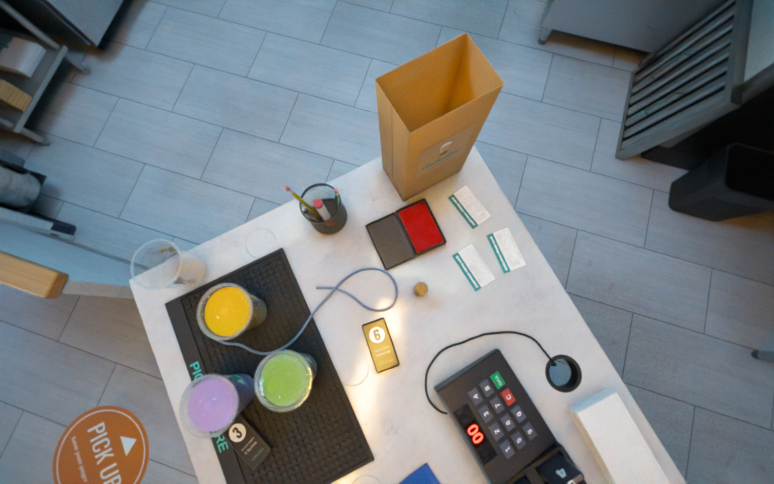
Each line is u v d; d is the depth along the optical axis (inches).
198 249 29.73
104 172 68.57
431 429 26.25
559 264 62.36
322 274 28.99
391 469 25.74
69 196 67.67
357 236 29.61
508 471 23.97
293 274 28.79
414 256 28.78
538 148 67.25
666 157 64.66
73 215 66.81
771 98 47.09
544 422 25.28
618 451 24.28
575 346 27.25
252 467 25.33
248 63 73.07
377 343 27.26
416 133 18.98
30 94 64.60
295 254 29.42
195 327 28.02
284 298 28.37
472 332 27.68
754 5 50.29
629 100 67.53
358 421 26.50
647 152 65.27
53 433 58.52
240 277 28.89
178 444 57.64
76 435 58.34
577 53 71.51
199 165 68.36
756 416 56.28
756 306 59.93
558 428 26.04
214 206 66.44
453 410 24.68
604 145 67.03
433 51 19.84
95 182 68.16
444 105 26.39
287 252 29.47
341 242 29.53
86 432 58.40
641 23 60.71
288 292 28.59
